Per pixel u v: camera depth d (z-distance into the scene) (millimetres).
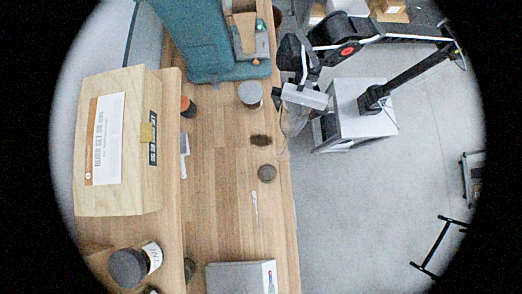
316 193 1517
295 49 351
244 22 674
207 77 854
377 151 1583
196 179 810
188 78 856
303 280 1387
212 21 594
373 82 990
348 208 1494
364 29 334
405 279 1372
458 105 1675
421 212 1481
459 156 1573
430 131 1619
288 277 735
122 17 569
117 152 311
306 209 1493
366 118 950
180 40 652
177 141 405
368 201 1503
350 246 1436
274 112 870
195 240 762
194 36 643
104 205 294
